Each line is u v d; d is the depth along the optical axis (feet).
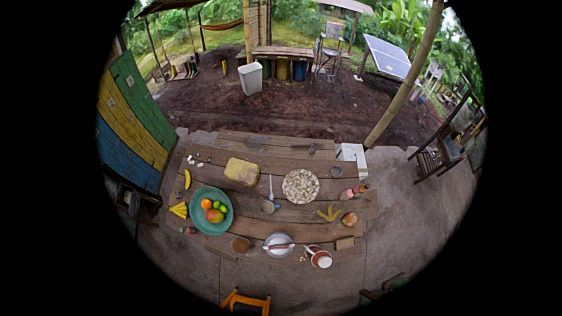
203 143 5.715
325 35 7.291
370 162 5.619
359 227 2.015
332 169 2.717
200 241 1.563
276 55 7.524
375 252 2.877
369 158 5.756
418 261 1.721
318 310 1.252
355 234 1.921
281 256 1.336
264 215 2.197
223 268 2.380
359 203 2.373
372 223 3.778
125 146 2.066
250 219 2.110
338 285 2.107
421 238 2.591
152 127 3.607
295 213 2.267
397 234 3.188
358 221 2.108
